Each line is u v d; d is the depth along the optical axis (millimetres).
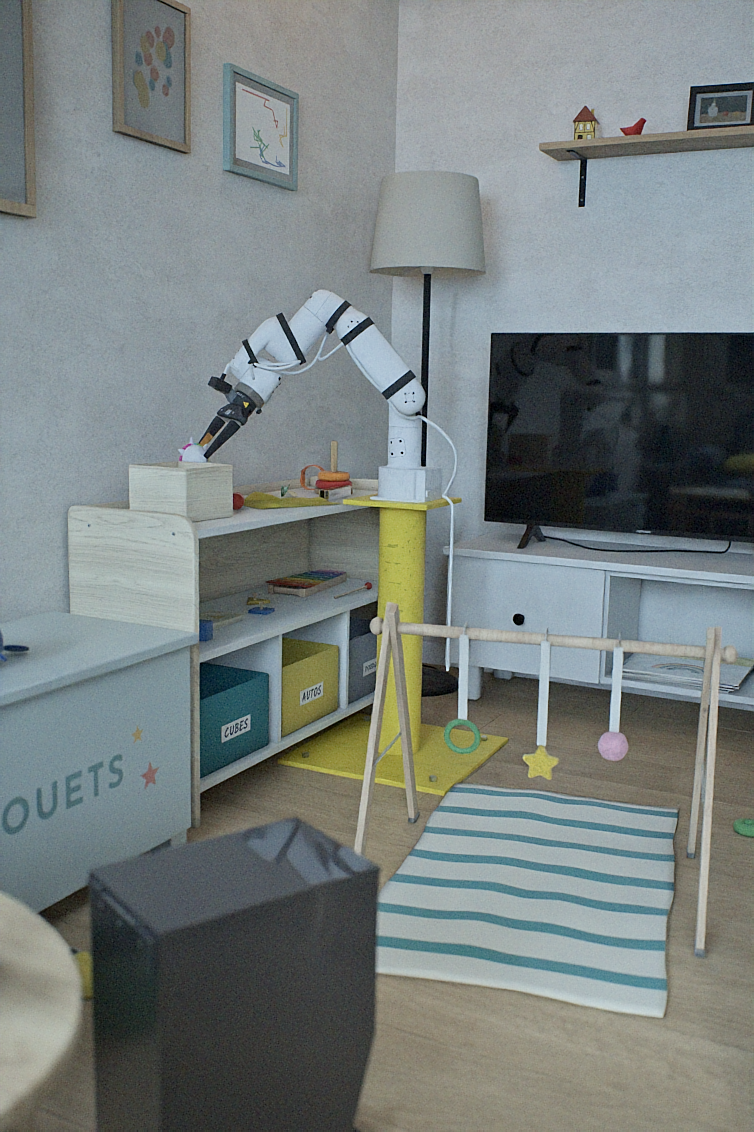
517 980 1693
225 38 2668
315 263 3132
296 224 3025
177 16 2482
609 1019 1615
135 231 2447
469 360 3475
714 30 3013
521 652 3092
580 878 2058
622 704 3242
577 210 3254
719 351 2905
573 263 3281
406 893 1980
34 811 1770
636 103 3135
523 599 3068
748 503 2922
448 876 2049
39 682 1738
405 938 1815
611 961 1755
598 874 2073
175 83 2498
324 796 2470
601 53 3162
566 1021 1608
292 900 1145
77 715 1839
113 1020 1166
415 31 3412
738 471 2923
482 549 3114
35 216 2148
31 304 2195
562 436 3134
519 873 2068
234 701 2399
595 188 3221
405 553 2636
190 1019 1090
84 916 1892
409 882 2024
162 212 2523
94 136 2306
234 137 2716
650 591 3274
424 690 3283
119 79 2327
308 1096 1196
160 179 2505
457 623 3172
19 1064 790
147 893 1135
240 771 2411
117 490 2476
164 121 2478
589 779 2613
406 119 3465
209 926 1088
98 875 1173
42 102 2169
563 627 3025
